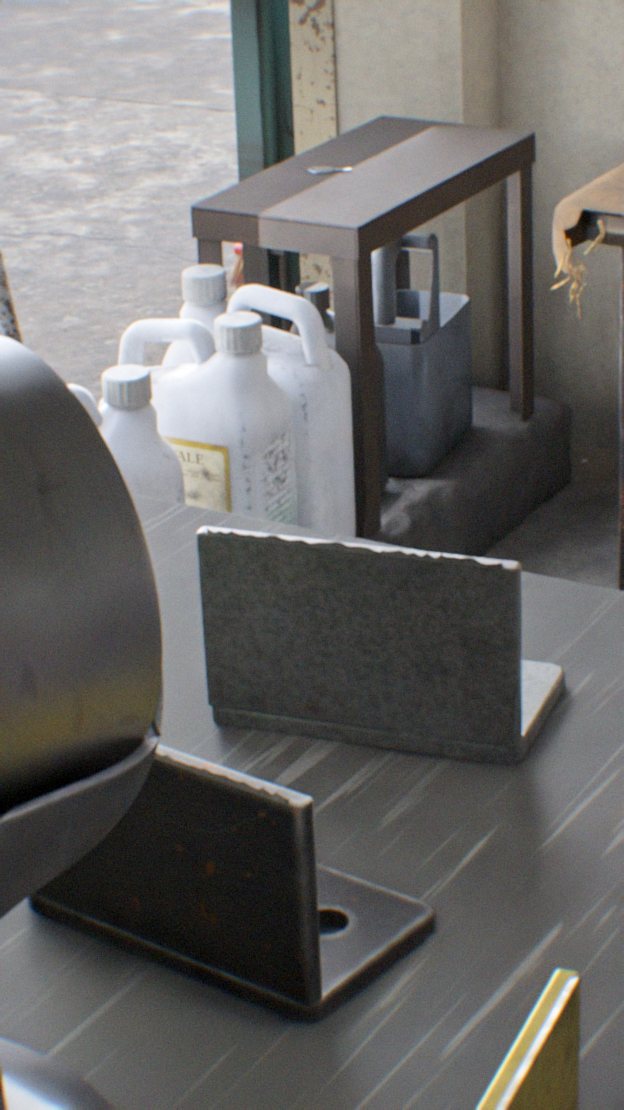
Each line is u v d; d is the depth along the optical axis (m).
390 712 0.515
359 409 2.588
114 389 2.299
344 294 2.544
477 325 3.085
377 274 2.718
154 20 5.732
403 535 2.675
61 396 0.328
